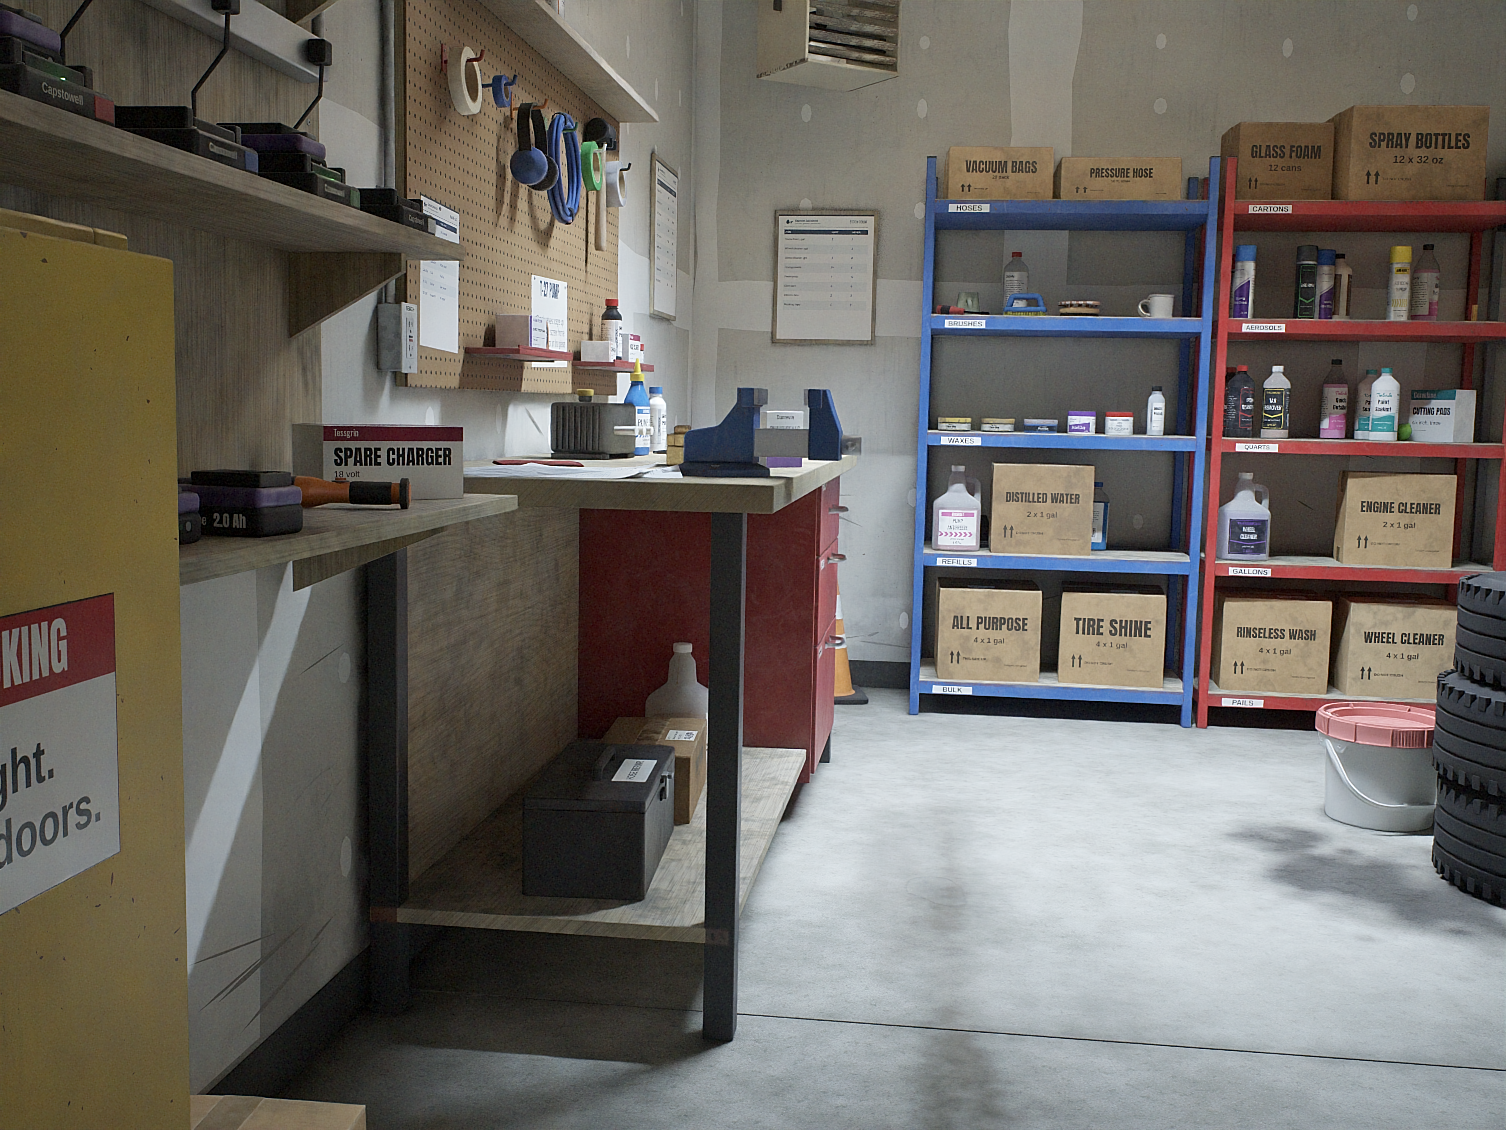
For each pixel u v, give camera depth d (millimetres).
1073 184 4768
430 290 2622
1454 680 3323
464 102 2615
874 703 5150
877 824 3650
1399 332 4649
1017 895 3136
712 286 5372
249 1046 2078
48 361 815
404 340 2446
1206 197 5089
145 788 930
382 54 2433
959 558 4899
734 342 5383
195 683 1893
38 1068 828
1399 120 4629
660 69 4665
